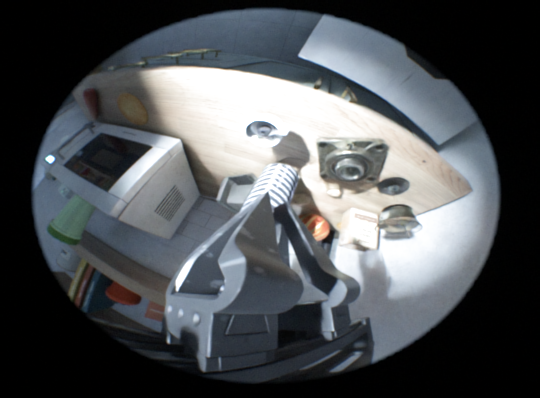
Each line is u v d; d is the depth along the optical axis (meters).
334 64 0.230
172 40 0.544
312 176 0.354
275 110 0.224
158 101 0.246
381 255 0.443
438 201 0.270
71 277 0.345
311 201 0.460
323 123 0.222
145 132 0.329
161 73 0.180
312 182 0.375
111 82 0.193
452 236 0.232
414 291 0.250
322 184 0.370
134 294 0.341
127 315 0.356
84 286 0.251
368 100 0.439
